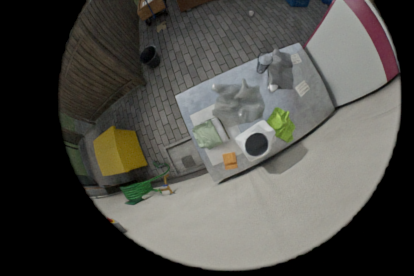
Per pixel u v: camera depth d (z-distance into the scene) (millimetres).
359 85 579
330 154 412
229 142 842
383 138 134
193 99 906
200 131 843
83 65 689
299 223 163
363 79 521
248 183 623
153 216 393
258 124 731
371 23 227
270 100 895
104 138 1121
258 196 435
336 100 897
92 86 1058
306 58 962
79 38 364
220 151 830
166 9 2171
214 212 412
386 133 125
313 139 725
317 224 113
